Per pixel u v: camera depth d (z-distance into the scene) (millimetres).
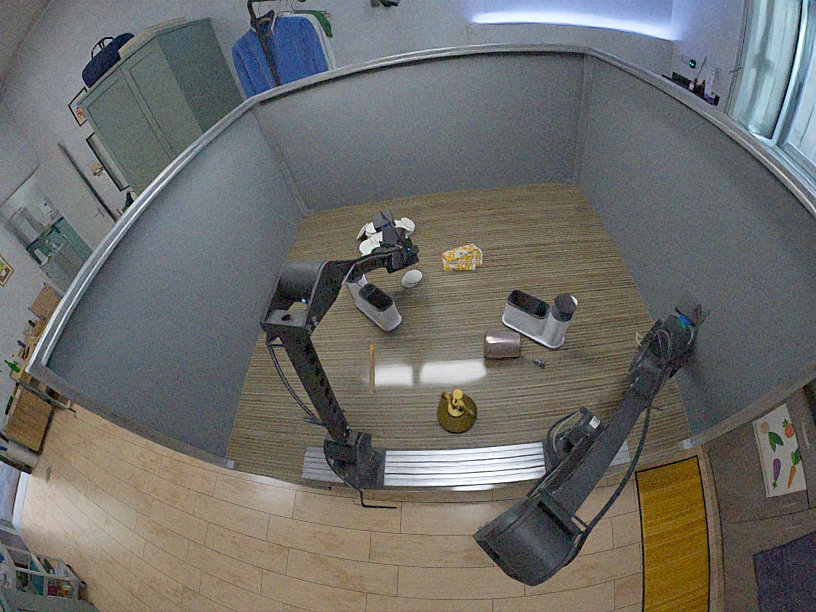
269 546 1262
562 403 776
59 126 1765
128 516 1360
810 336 240
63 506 1348
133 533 1277
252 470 805
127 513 1375
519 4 1410
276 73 1232
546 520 254
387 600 1039
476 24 1569
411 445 793
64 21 933
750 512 589
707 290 567
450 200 1441
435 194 1495
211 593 1060
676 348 439
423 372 926
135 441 1765
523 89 1055
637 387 406
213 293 904
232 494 1472
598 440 369
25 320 1970
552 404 781
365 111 1177
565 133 1185
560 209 1270
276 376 1009
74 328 420
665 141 635
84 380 427
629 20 1293
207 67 1549
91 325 465
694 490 980
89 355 451
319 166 1392
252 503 1430
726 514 738
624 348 825
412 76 1052
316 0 1449
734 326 468
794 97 638
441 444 780
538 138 1224
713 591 577
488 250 1190
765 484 559
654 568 819
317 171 1414
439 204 1436
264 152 1226
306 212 1580
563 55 910
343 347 1036
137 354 589
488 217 1315
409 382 914
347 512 1358
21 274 1928
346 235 1419
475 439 770
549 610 863
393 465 739
